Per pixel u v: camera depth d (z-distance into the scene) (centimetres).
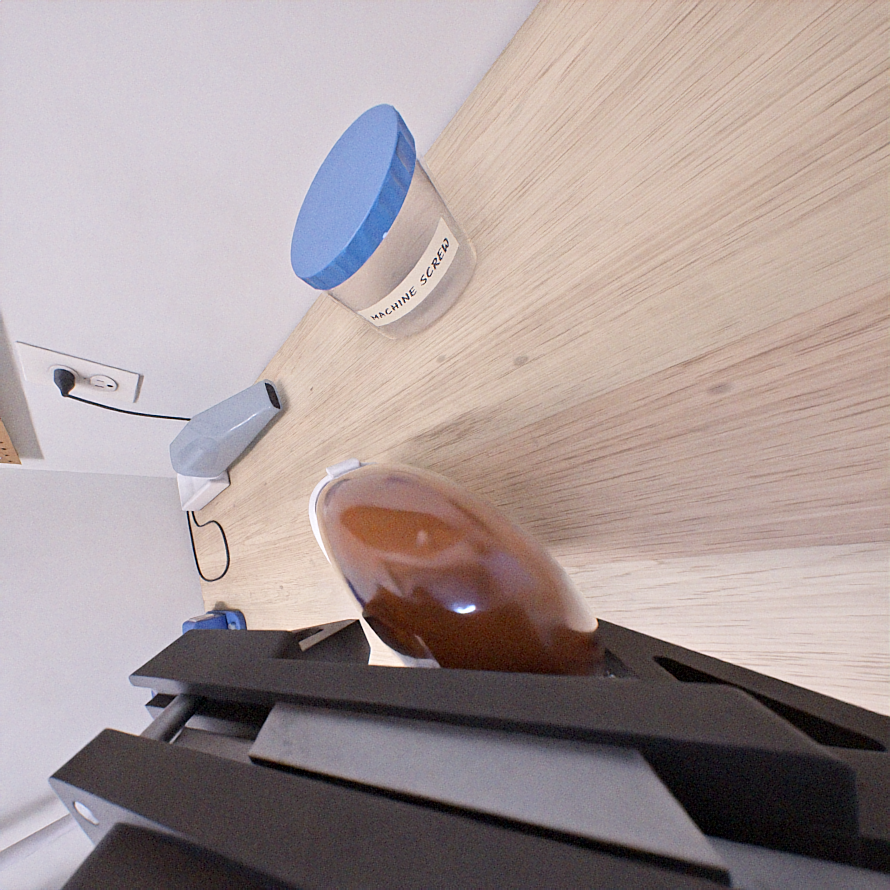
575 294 14.4
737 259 10.9
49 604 47.8
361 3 14.6
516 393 16.5
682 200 11.8
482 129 17.5
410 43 16.1
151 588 58.0
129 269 24.6
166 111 16.8
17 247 21.7
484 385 17.8
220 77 16.0
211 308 29.4
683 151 11.8
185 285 26.7
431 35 16.0
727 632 11.3
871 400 9.1
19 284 24.1
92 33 14.1
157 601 57.6
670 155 12.0
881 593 9.1
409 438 21.9
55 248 22.2
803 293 9.9
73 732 43.0
